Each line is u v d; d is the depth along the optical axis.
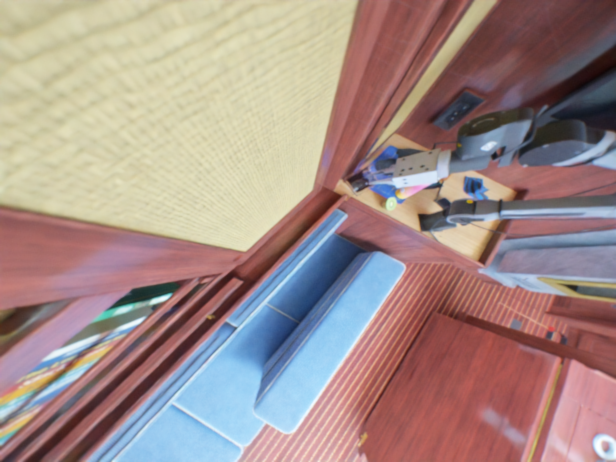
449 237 0.577
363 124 0.307
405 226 0.543
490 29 0.371
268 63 0.113
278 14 0.096
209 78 0.094
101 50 0.062
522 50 0.375
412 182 0.358
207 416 0.763
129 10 0.060
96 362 0.284
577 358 0.808
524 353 0.774
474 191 0.609
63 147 0.072
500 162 0.273
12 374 0.153
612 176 0.485
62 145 0.071
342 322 0.708
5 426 0.290
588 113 0.353
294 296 0.933
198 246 0.208
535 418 0.629
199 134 0.113
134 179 0.102
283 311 0.910
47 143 0.068
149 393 0.376
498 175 0.637
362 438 1.026
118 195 0.102
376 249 0.951
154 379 0.405
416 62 0.228
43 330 0.144
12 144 0.062
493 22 0.362
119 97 0.074
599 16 0.305
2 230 0.071
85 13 0.055
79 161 0.079
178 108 0.093
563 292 0.738
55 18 0.052
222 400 0.784
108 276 0.155
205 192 0.158
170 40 0.073
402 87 0.260
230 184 0.177
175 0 0.066
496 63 0.408
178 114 0.095
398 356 1.279
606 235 0.625
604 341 1.265
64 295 0.135
